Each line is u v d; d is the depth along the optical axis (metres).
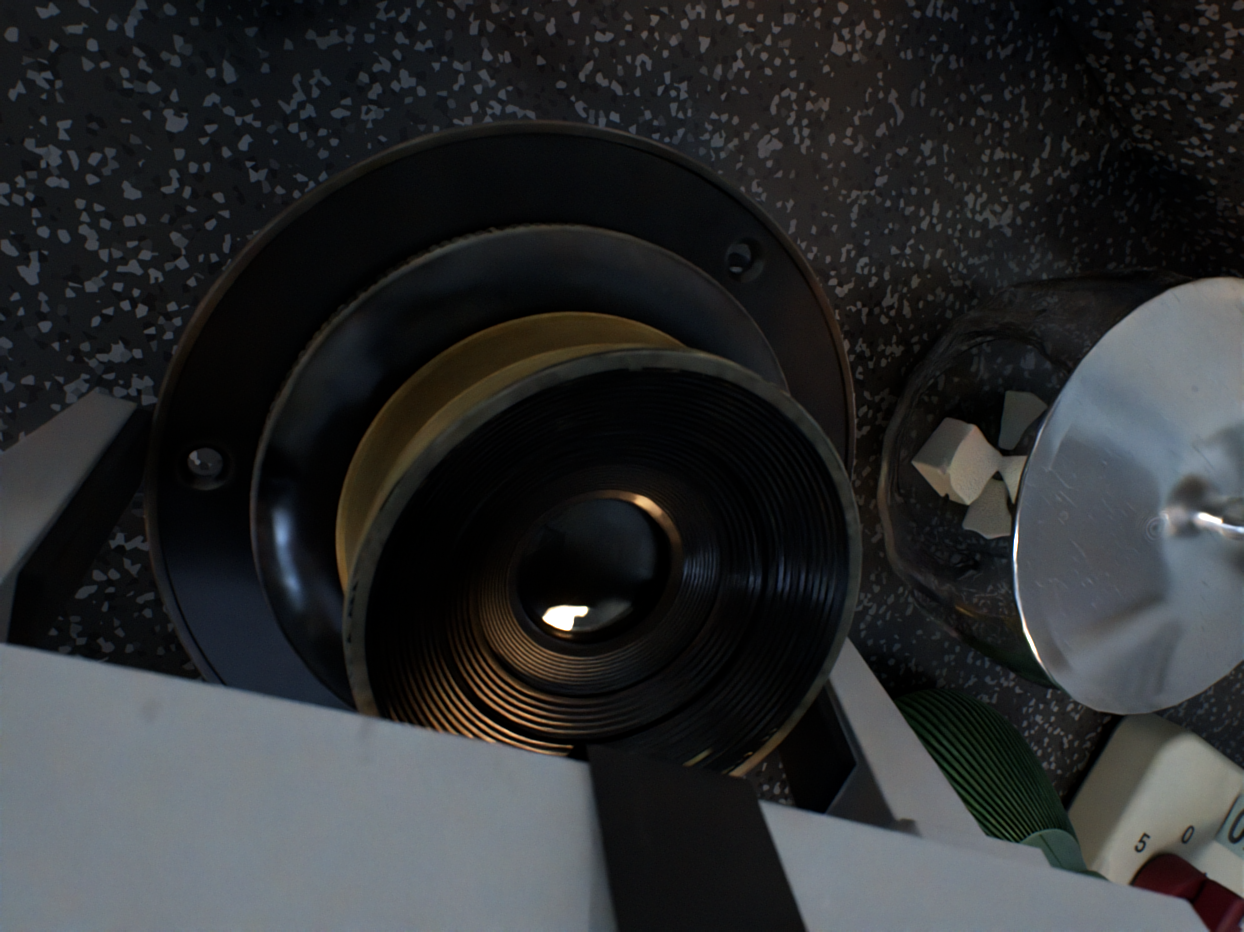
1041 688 0.335
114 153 0.192
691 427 0.094
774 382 0.119
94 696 0.052
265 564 0.108
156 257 0.199
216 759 0.052
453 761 0.057
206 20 0.194
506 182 0.107
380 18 0.207
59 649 0.207
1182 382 0.223
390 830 0.052
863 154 0.262
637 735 0.105
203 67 0.195
